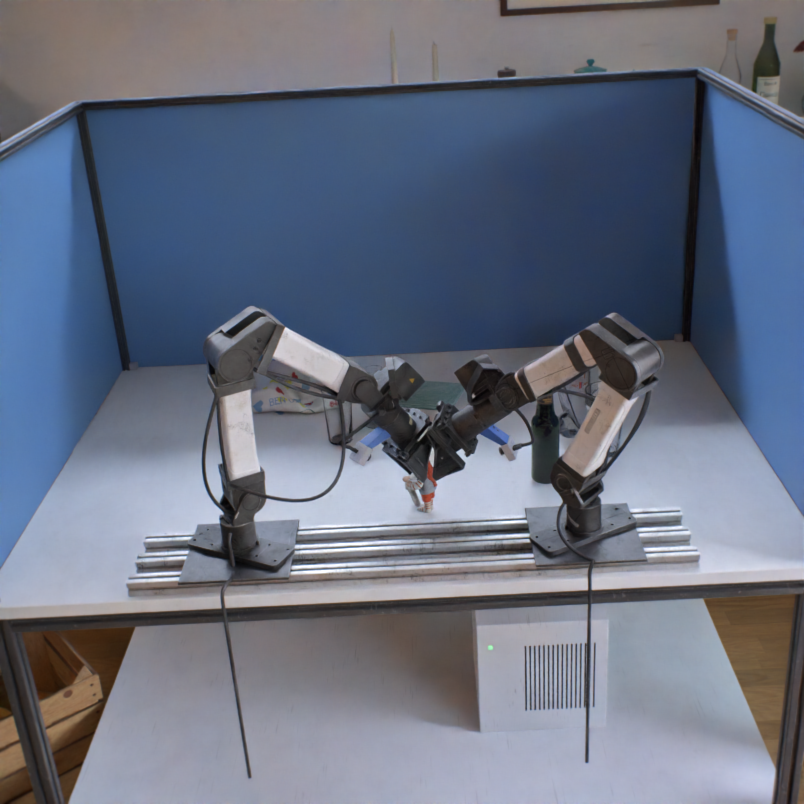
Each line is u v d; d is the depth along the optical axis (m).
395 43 3.073
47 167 2.381
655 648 2.650
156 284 2.797
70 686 2.516
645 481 2.193
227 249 2.760
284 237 2.749
